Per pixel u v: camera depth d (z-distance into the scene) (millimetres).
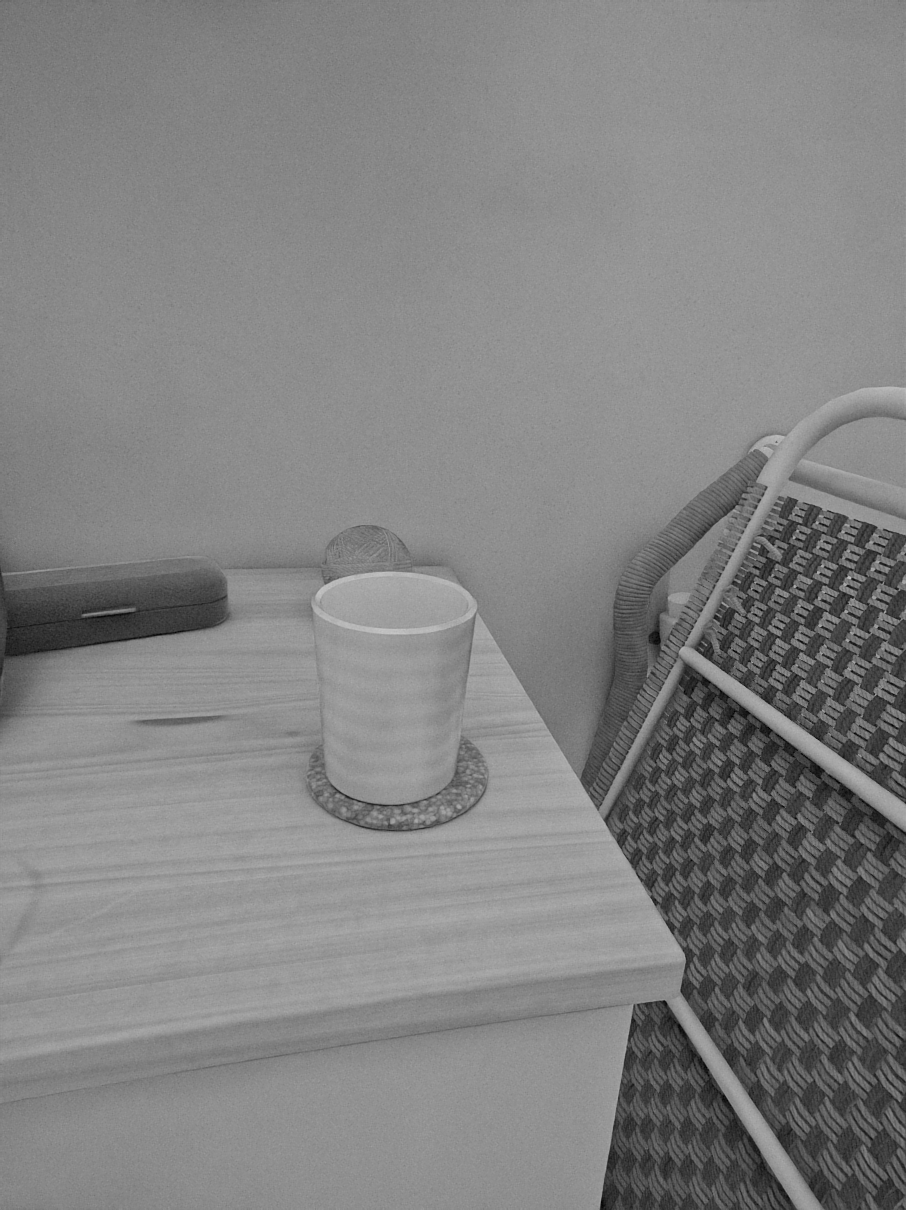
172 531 639
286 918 286
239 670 475
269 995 254
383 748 327
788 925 509
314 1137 293
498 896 301
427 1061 291
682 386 681
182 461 620
